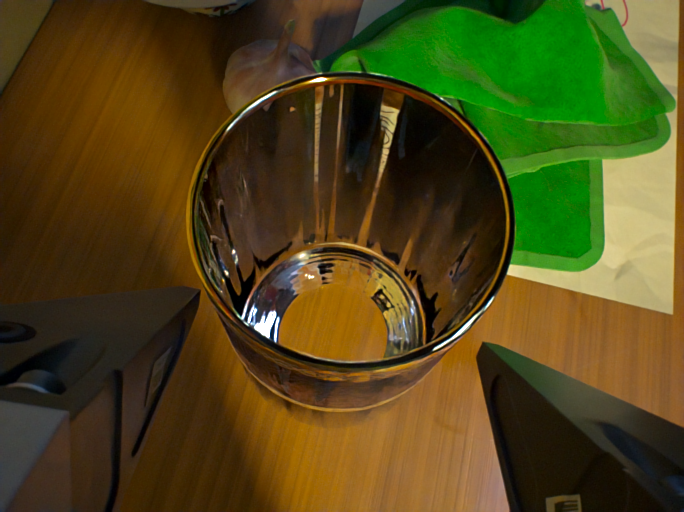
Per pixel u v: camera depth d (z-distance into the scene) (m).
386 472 0.247
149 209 0.286
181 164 0.296
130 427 0.077
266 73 0.272
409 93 0.104
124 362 0.069
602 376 0.269
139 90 0.312
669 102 0.318
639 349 0.275
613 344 0.275
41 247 0.275
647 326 0.280
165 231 0.282
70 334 0.074
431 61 0.284
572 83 0.290
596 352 0.273
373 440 0.252
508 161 0.286
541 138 0.296
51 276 0.270
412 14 0.303
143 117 0.306
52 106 0.304
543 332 0.275
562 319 0.278
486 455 0.253
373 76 0.103
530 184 0.301
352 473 0.246
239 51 0.281
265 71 0.272
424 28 0.292
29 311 0.080
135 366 0.073
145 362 0.078
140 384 0.078
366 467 0.248
